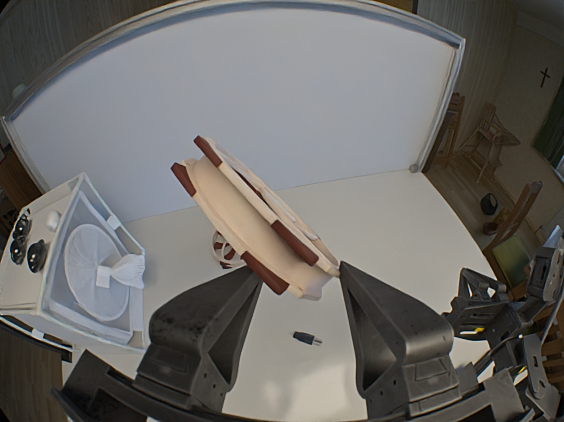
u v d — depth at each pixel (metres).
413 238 0.580
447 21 0.995
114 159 0.447
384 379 0.052
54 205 0.278
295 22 0.335
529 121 1.246
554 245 0.516
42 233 0.227
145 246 0.563
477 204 1.754
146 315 0.424
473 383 0.244
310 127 0.563
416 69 0.462
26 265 0.172
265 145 0.573
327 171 0.707
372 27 0.359
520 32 0.715
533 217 1.456
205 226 0.617
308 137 0.587
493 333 0.121
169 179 0.562
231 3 0.258
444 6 0.874
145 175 0.523
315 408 0.304
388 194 0.703
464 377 0.264
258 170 0.633
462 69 1.395
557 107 0.676
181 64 0.345
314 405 0.309
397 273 0.509
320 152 0.639
